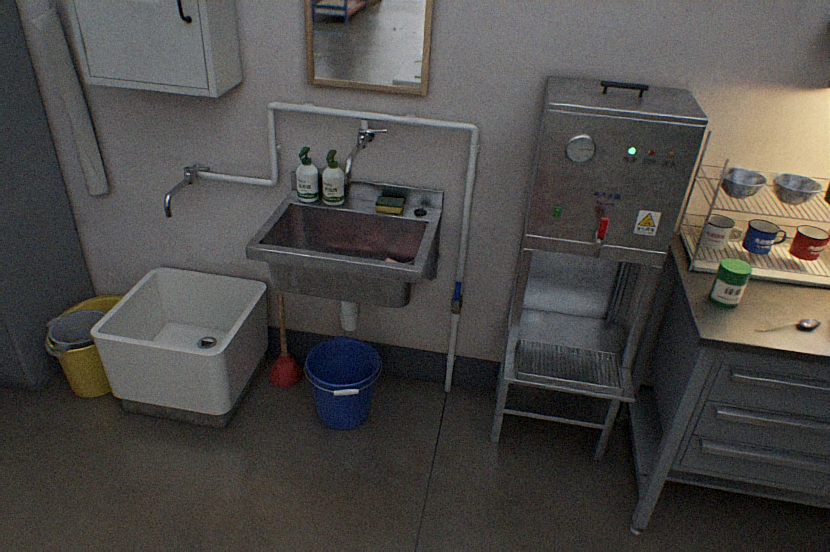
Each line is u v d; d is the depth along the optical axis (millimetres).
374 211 2206
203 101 2208
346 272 1942
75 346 2366
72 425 2390
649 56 1870
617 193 1809
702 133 1679
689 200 2035
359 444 2382
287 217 2206
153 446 2325
